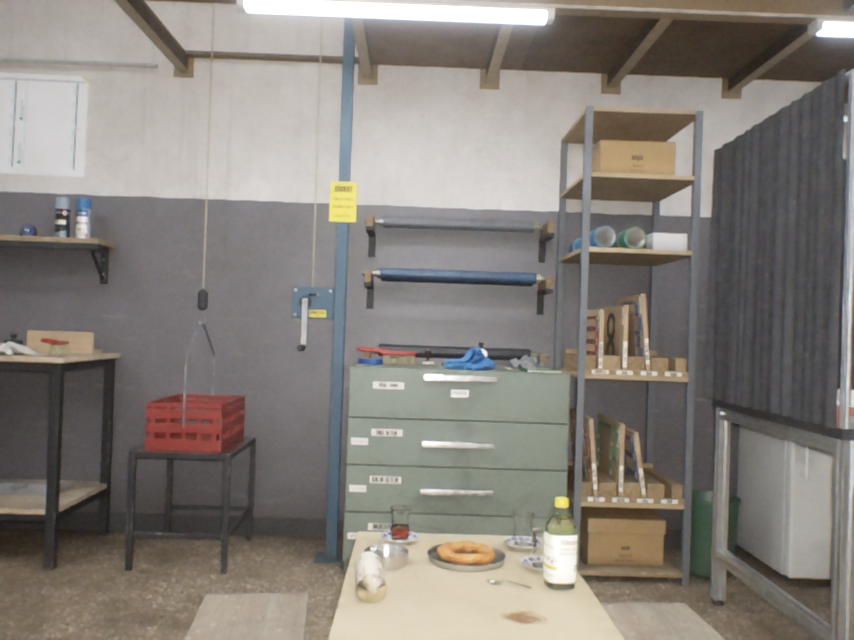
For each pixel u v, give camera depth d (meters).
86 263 3.758
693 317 3.221
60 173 3.760
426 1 2.857
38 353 3.421
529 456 3.194
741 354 2.738
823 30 2.897
